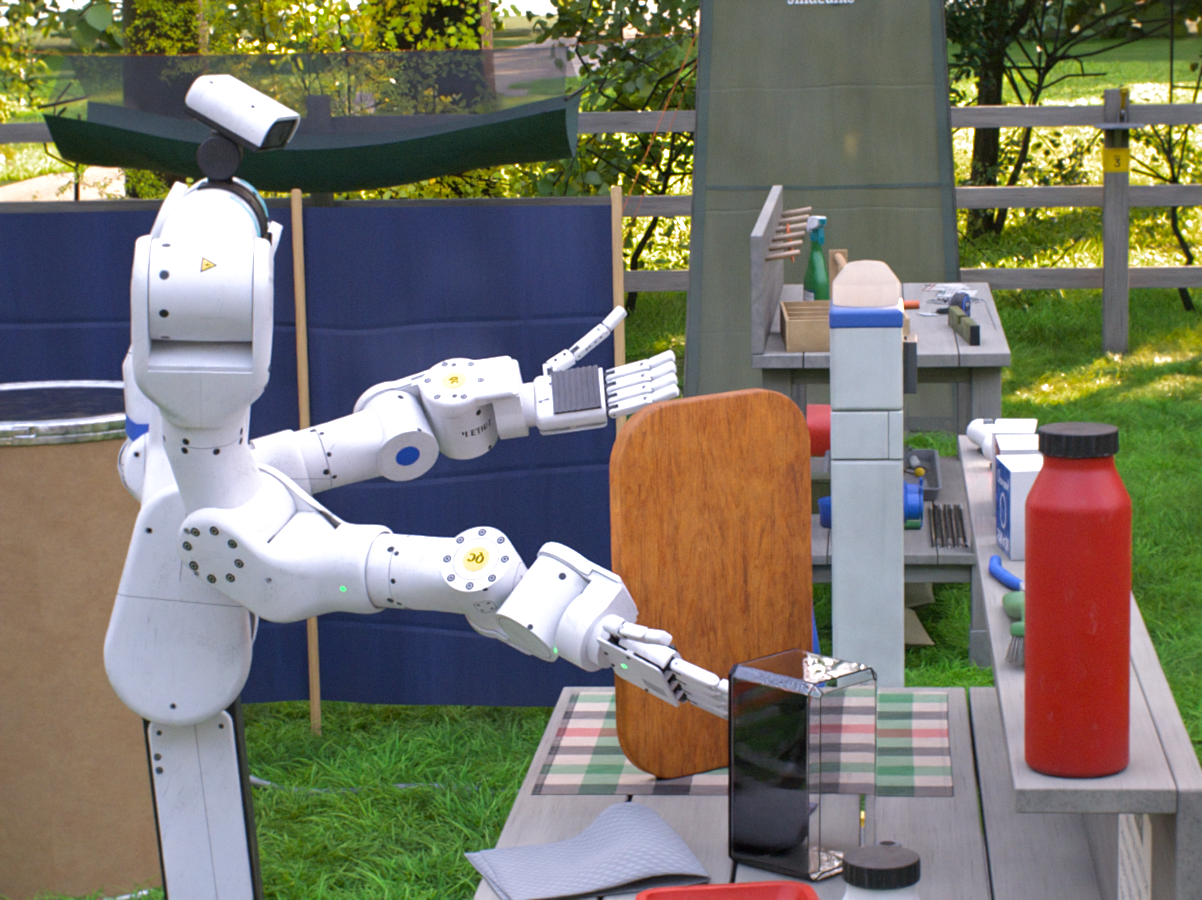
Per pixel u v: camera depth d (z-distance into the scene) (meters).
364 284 6.573
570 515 6.573
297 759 6.449
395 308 6.579
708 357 10.617
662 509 3.125
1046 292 14.227
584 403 3.567
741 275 10.589
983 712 3.436
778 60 10.507
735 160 10.542
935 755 3.256
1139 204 12.644
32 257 6.593
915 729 3.366
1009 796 3.095
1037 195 12.674
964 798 3.092
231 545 3.116
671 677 2.954
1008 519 2.789
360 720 6.801
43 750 5.469
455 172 12.185
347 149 11.968
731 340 10.615
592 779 3.188
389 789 6.240
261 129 3.201
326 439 3.541
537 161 12.181
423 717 6.807
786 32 10.495
